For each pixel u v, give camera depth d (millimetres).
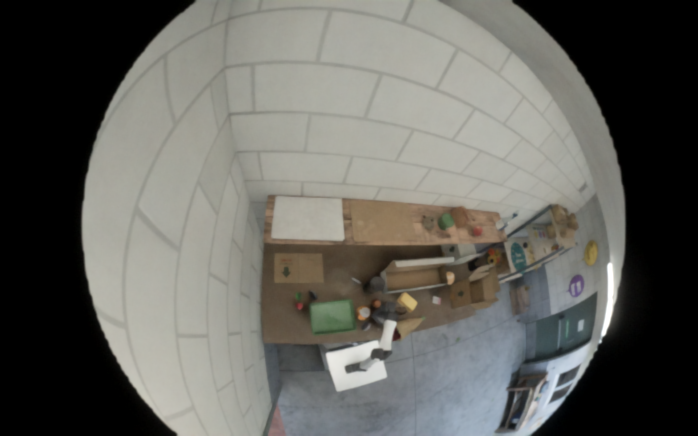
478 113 646
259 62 431
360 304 1488
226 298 672
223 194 664
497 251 2006
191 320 366
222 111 511
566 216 1353
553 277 2179
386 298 1553
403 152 868
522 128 667
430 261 1483
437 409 1838
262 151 781
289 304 1367
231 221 777
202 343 394
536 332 2361
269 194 1055
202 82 315
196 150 403
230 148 669
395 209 1192
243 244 976
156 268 250
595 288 983
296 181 990
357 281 1483
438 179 1056
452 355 2271
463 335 2436
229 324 659
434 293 1660
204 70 295
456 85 544
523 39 111
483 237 1300
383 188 1105
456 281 1762
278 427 1381
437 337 2360
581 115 133
